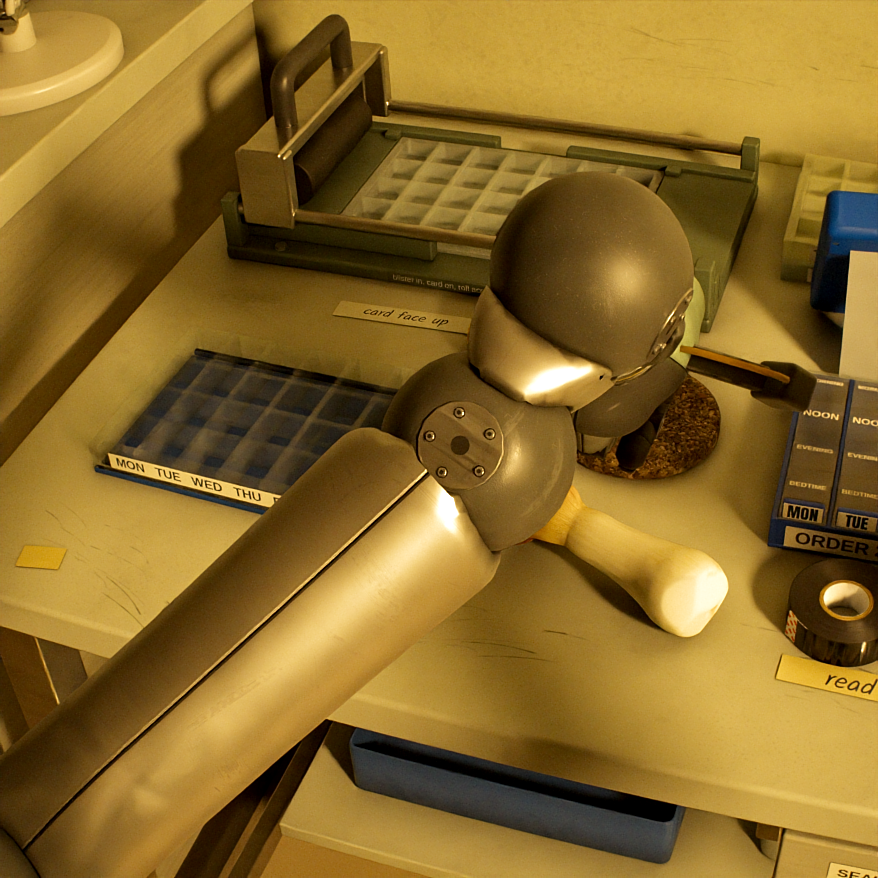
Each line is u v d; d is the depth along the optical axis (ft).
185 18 3.851
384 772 4.626
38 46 3.611
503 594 2.790
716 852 4.452
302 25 4.323
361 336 3.478
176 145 4.004
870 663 2.583
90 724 1.715
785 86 3.885
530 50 4.108
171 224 4.064
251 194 3.635
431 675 2.642
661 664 2.624
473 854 4.519
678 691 2.571
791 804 2.379
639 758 2.461
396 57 4.280
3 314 3.371
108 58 3.579
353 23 4.258
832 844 2.414
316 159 3.749
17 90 3.446
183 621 1.731
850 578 2.669
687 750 2.466
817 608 2.617
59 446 3.225
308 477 1.765
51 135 3.363
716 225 3.600
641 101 4.082
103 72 3.571
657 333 1.717
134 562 2.918
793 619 2.614
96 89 3.530
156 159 3.915
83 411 3.320
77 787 1.703
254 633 1.693
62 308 3.613
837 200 3.024
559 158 4.020
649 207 1.704
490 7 4.066
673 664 2.622
